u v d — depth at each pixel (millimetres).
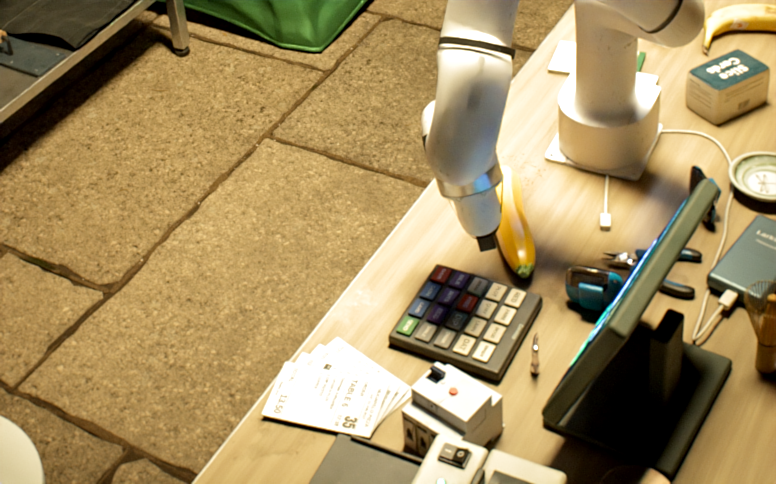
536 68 1950
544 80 1921
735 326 1472
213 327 2599
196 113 3243
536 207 1680
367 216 2842
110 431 2396
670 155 1743
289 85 3309
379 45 3427
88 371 2530
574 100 1737
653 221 1635
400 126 3112
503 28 1432
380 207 2864
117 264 2788
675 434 1338
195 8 3564
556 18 3454
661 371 1328
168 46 3529
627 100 1699
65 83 3420
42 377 2529
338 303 1567
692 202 1333
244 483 1354
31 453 1616
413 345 1478
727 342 1453
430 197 1719
